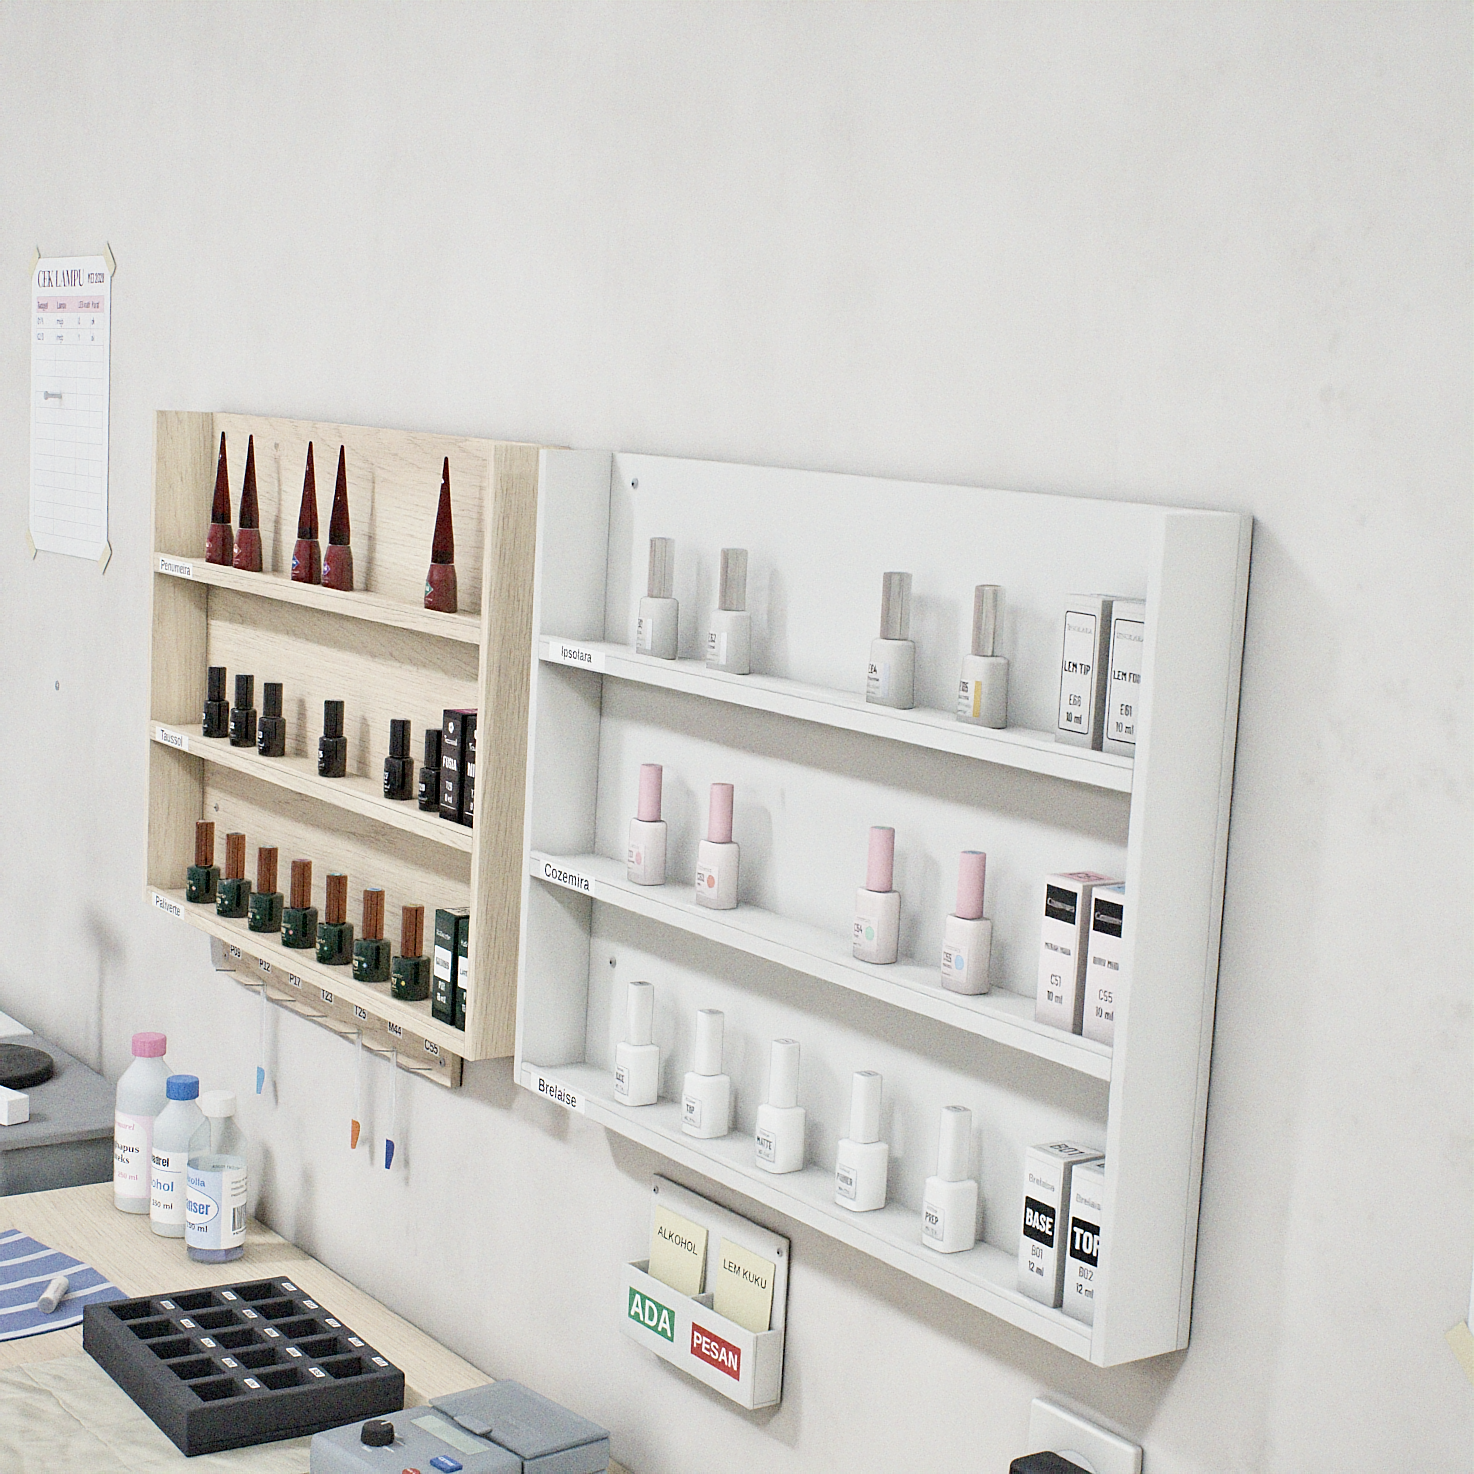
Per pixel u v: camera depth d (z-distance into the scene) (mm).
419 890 2051
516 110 1910
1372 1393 1292
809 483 1621
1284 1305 1338
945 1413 1563
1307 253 1299
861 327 1591
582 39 1834
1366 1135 1289
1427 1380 1264
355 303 2126
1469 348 1221
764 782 1671
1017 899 1477
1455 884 1239
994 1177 1502
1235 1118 1361
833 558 1604
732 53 1689
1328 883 1303
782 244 1653
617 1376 1861
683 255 1743
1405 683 1259
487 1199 2004
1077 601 1371
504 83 1923
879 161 1571
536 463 1849
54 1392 1918
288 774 2114
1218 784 1345
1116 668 1348
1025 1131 1479
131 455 2513
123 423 2526
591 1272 1884
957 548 1508
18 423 2755
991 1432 1529
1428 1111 1257
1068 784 1439
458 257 1987
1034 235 1461
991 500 1483
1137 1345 1369
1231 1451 1372
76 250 2607
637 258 1788
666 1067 1775
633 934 1803
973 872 1464
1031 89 1459
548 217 1879
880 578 1567
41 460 2702
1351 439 1281
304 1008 2223
